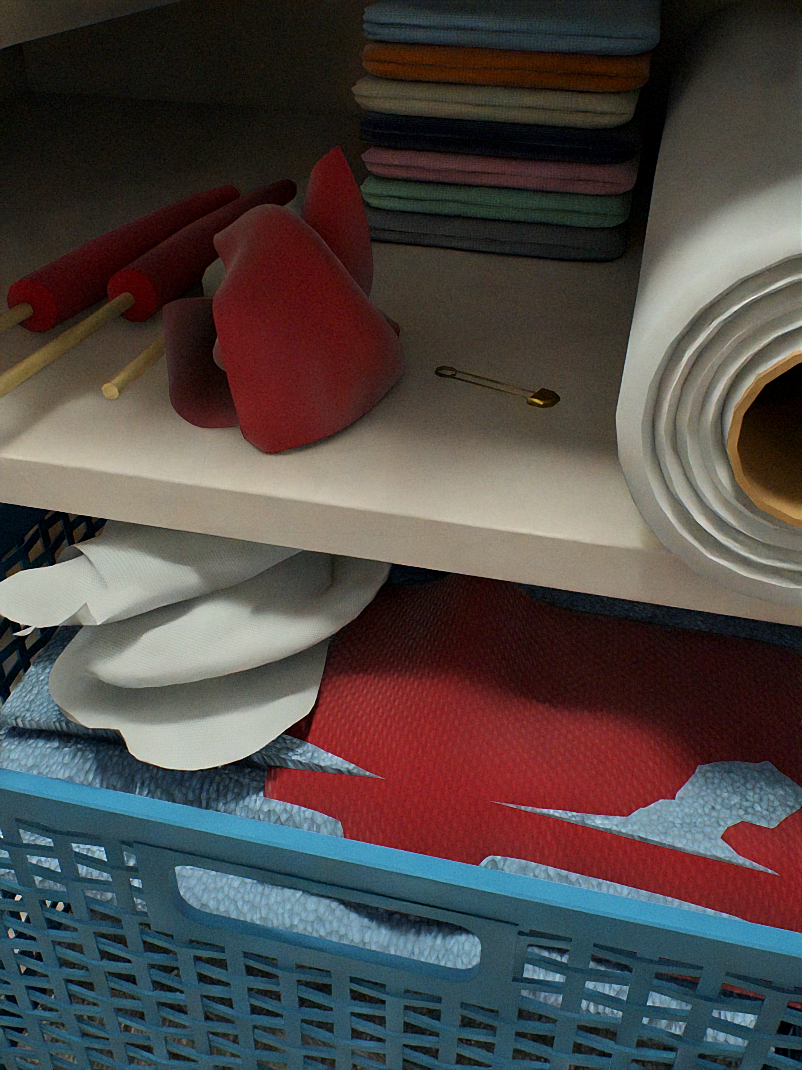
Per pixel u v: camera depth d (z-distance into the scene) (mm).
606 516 319
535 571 318
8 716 368
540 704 360
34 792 289
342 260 359
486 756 337
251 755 345
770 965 256
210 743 342
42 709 367
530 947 327
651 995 317
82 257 441
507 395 391
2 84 832
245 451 349
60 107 814
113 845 303
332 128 773
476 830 326
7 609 323
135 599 340
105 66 844
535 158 504
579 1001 292
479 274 505
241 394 337
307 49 801
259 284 337
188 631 349
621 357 424
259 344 336
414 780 333
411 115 511
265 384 337
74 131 745
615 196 516
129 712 351
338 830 335
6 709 372
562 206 512
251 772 350
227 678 369
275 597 370
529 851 324
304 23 792
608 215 512
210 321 381
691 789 334
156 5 556
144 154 693
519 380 402
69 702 341
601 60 476
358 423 368
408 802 330
